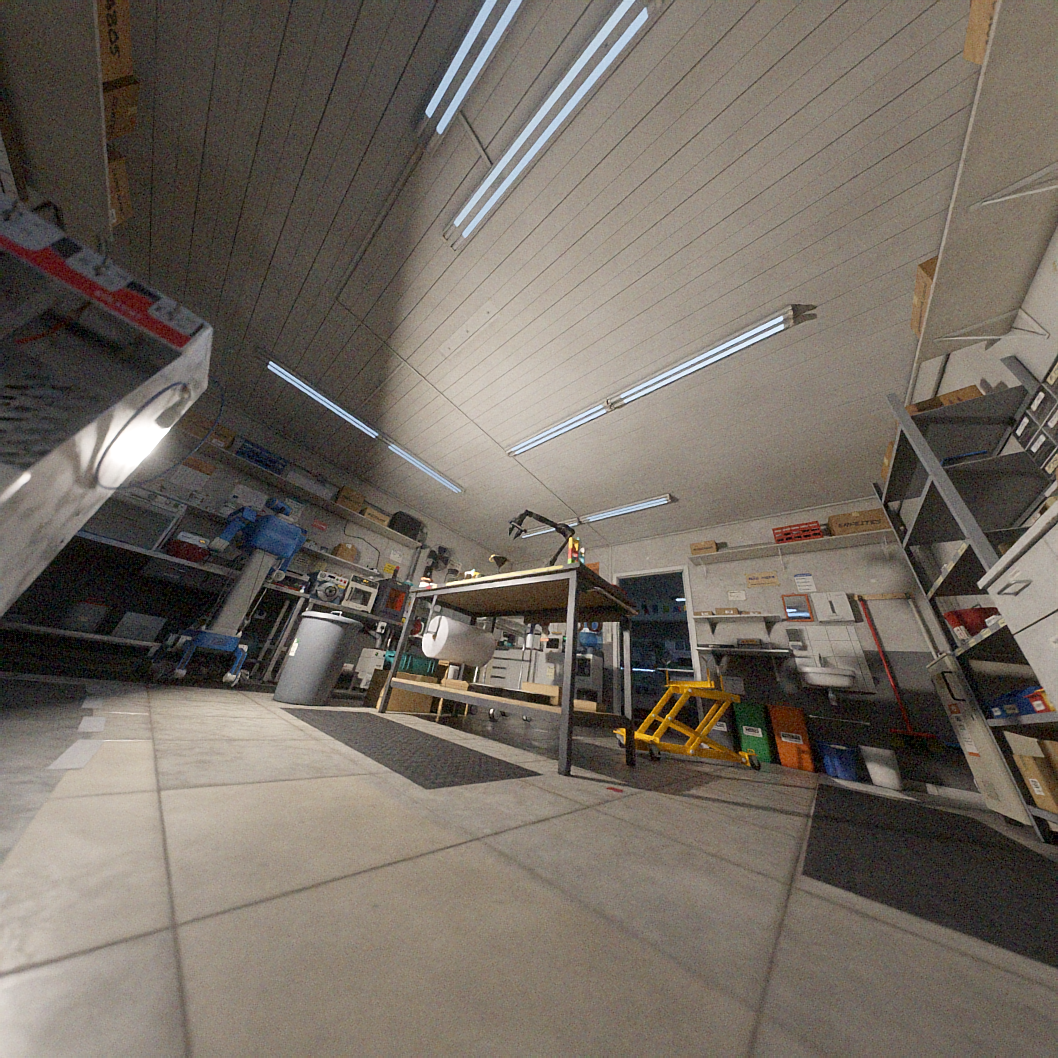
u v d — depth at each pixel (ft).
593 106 4.674
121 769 2.212
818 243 5.637
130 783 2.030
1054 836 4.506
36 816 1.549
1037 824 4.574
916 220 5.231
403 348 8.595
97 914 1.077
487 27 4.170
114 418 1.605
